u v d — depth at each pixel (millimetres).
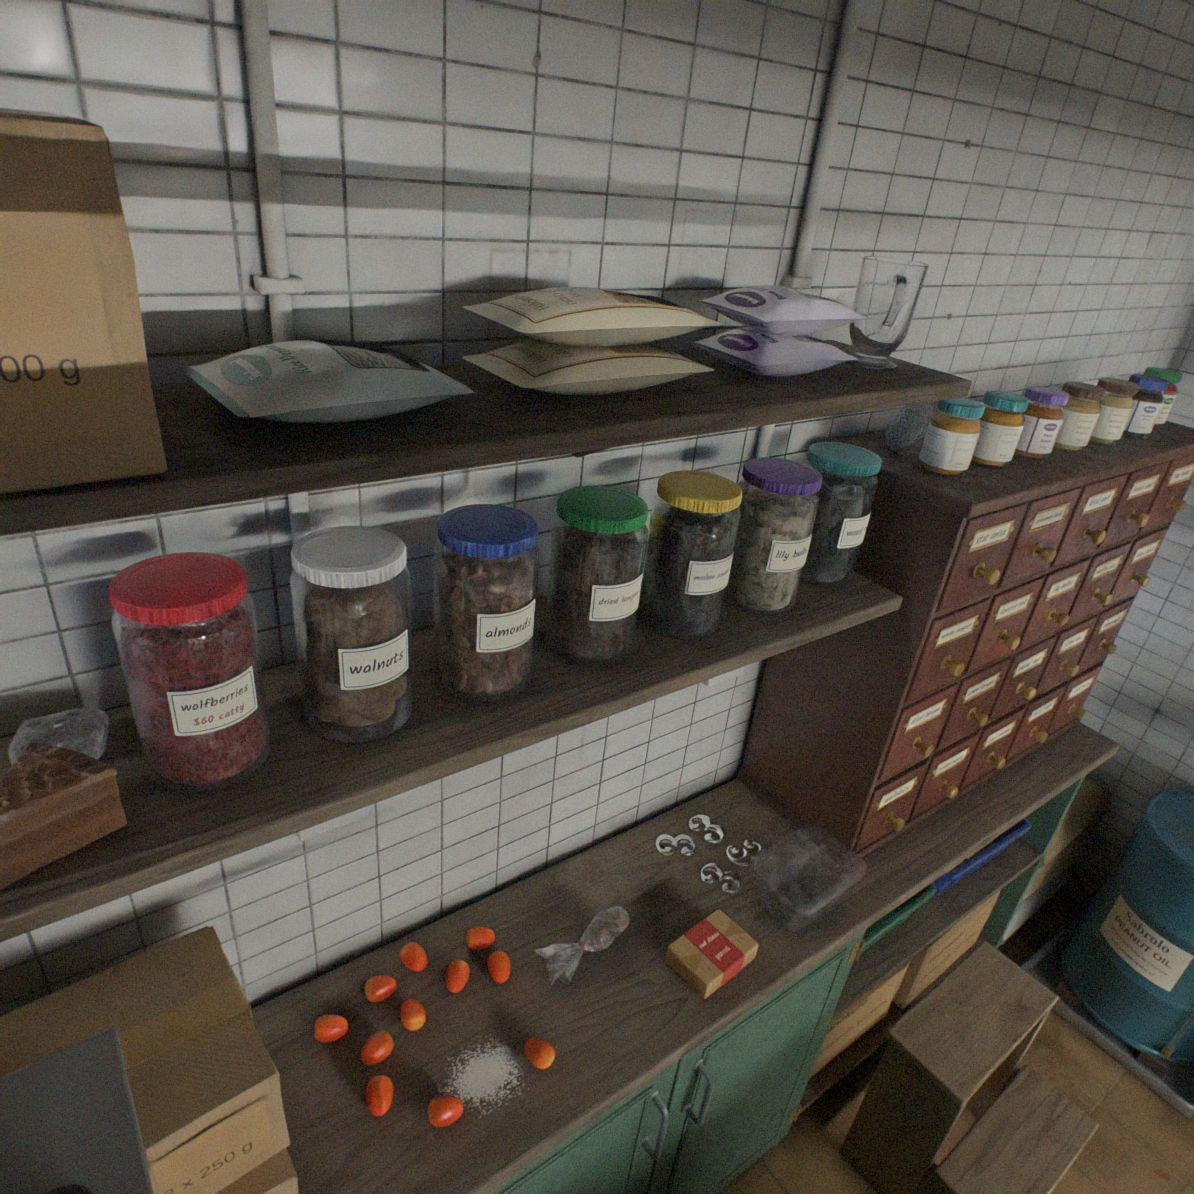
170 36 624
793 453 1306
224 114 666
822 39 979
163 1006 847
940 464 1190
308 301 770
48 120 439
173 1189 773
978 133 1220
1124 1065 2067
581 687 930
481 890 1341
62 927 915
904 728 1336
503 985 1194
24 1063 785
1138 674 2255
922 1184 1647
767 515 1053
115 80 617
